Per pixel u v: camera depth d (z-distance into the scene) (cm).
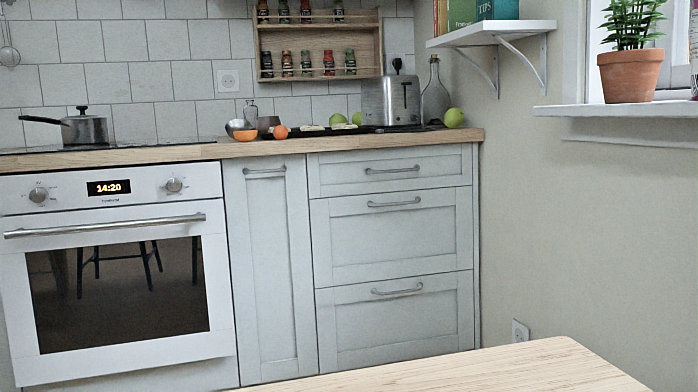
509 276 163.1
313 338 169.3
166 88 203.1
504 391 46.5
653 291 107.4
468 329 182.4
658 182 103.9
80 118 175.7
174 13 200.0
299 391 48.2
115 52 197.1
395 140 162.3
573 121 125.7
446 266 177.0
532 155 145.4
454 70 188.5
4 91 190.3
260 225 160.9
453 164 173.2
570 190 130.6
